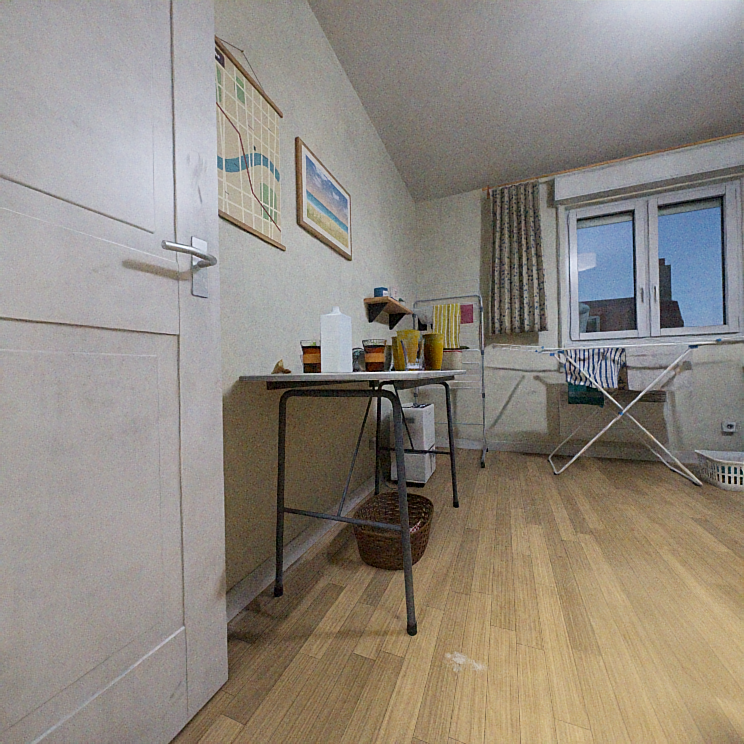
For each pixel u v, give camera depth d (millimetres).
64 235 537
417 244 3391
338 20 1622
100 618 574
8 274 477
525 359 3020
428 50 1783
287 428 1331
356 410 1953
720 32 1720
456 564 1296
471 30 1683
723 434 2509
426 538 1369
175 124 720
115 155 610
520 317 2911
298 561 1340
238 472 1083
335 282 1740
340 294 1791
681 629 953
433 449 2343
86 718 551
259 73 1218
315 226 1525
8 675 470
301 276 1446
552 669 835
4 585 468
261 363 1196
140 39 656
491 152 2631
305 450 1448
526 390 3019
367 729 704
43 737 502
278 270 1298
